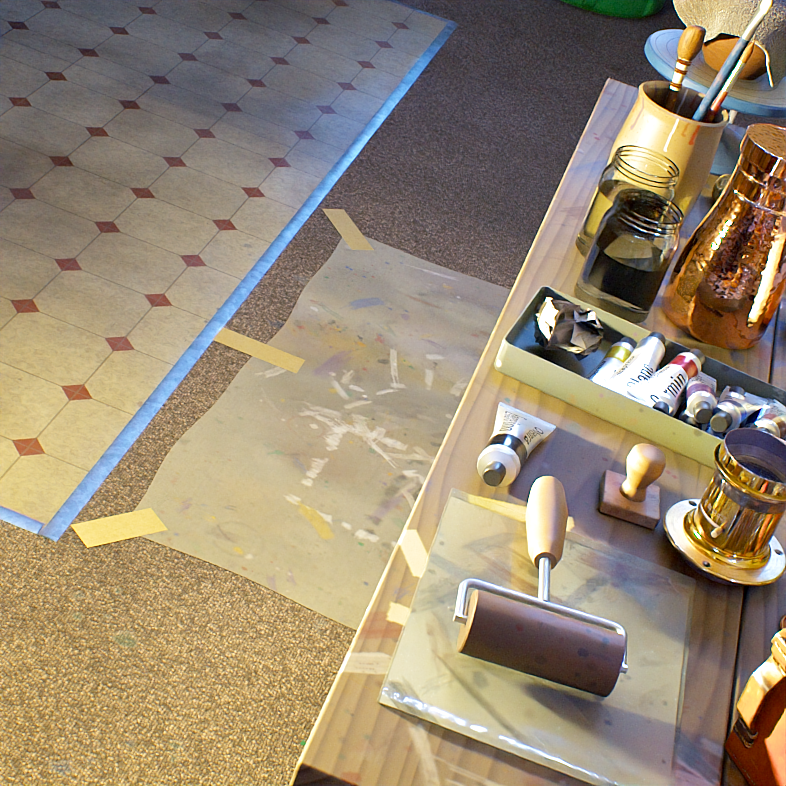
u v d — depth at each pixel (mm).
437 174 3523
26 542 2191
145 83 3489
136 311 2737
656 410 1357
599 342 1435
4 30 3512
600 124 1938
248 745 2000
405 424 2679
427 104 3829
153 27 3751
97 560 2201
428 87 3917
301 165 3371
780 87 1906
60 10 3684
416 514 1196
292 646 2168
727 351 1547
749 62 1861
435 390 2794
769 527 1210
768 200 1482
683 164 1678
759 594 1233
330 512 2430
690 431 1354
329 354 2794
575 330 1418
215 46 3760
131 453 2416
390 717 1014
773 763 1033
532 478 1278
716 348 1546
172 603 2172
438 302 3050
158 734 1974
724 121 1679
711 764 1061
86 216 2952
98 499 2307
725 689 1129
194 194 3137
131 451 2420
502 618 1049
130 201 3044
